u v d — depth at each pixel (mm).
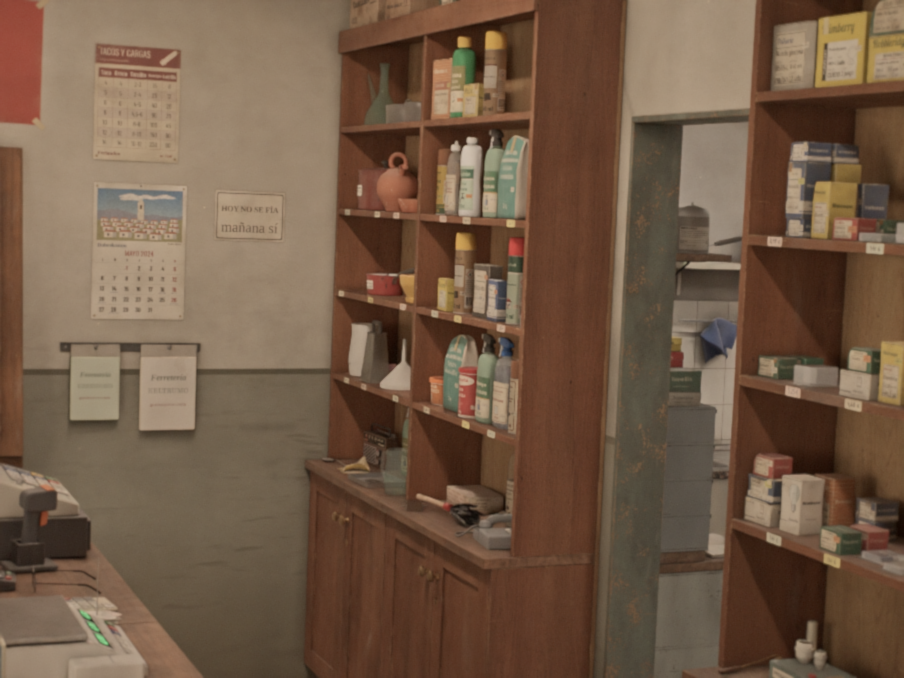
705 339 6516
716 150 6541
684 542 4731
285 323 5908
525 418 4440
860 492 3438
